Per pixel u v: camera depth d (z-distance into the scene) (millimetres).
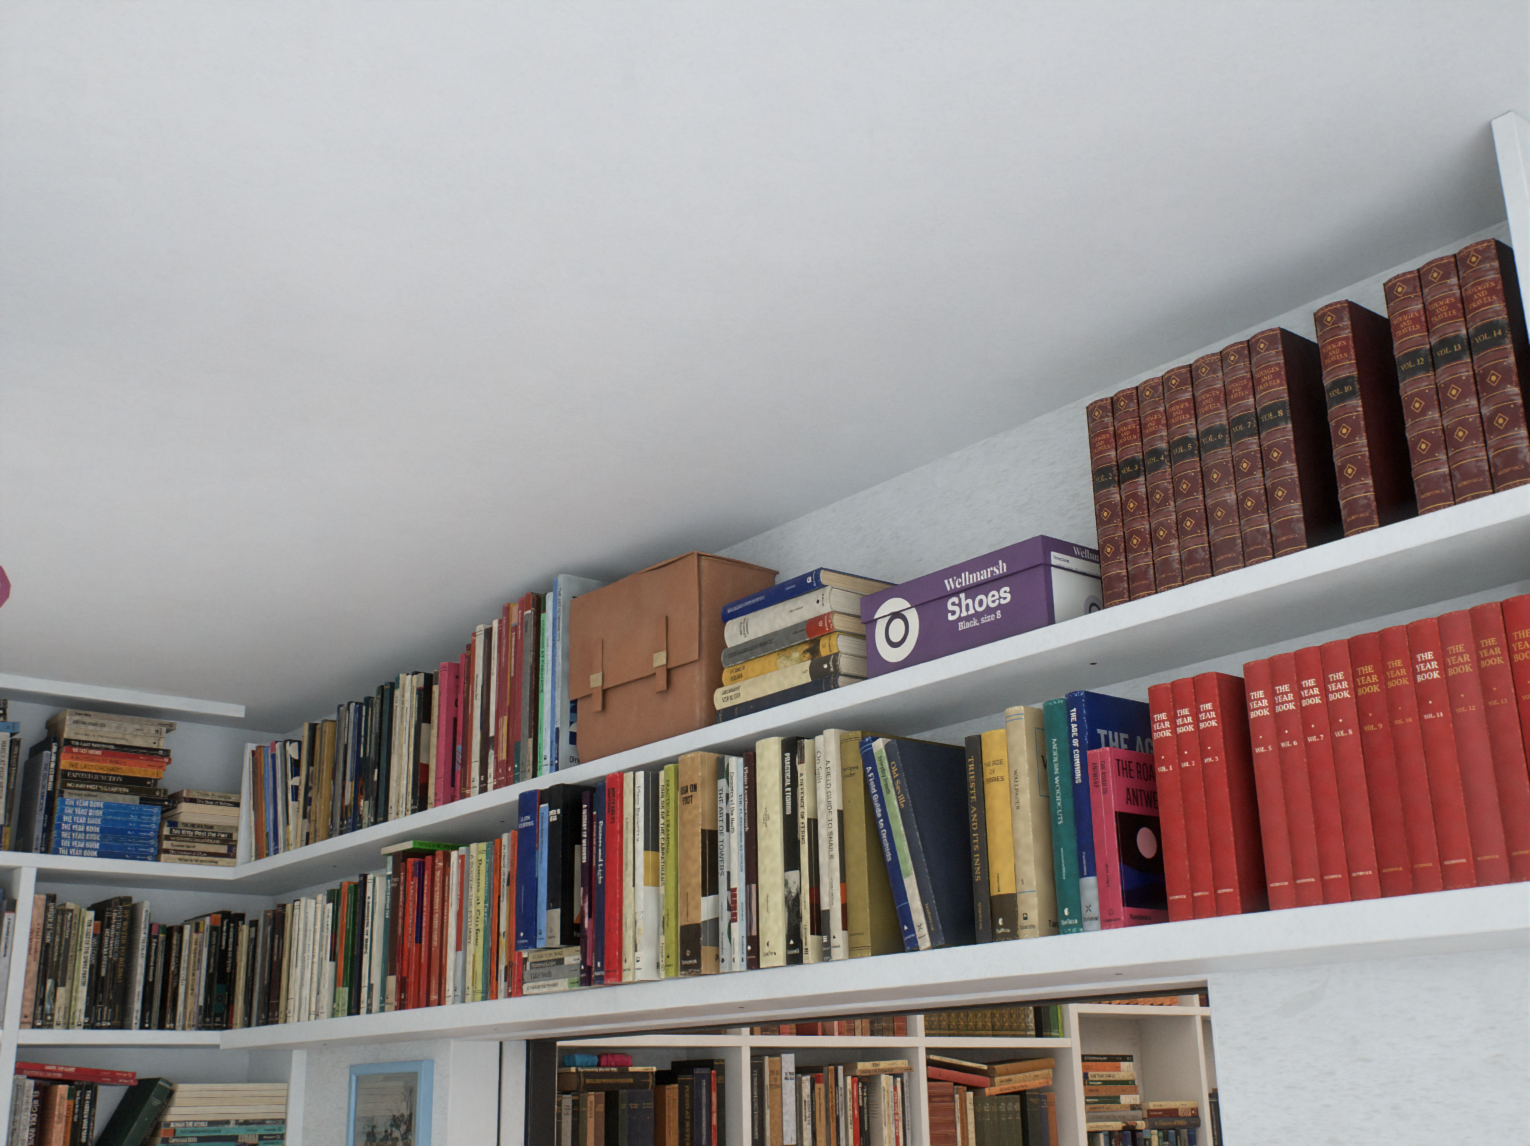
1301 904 1452
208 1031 3209
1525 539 1413
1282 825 1484
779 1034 4099
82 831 3164
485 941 2520
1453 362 1434
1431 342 1459
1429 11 1293
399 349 1831
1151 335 1837
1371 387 1523
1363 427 1499
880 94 1385
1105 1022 5163
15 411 1970
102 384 1902
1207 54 1341
